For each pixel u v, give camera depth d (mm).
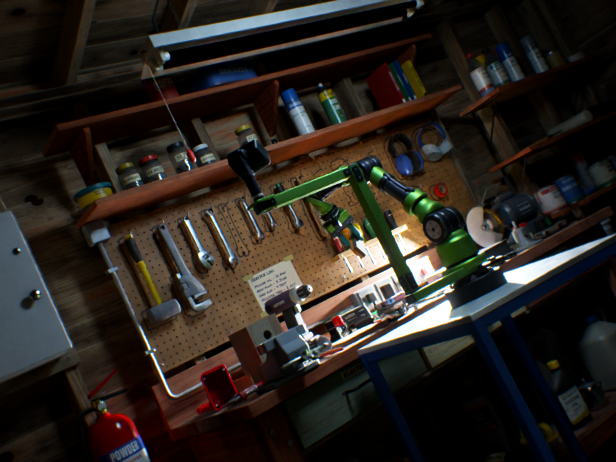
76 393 2418
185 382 2575
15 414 2403
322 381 2194
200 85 2822
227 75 2836
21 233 2479
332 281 3002
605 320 3057
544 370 2980
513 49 4140
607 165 3778
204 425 2288
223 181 2927
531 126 4117
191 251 2744
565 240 2862
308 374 2141
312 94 3439
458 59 3926
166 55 2407
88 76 2915
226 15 3106
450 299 2085
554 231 2963
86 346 2577
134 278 2606
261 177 3001
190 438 2472
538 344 3186
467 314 1771
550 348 3139
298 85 3198
